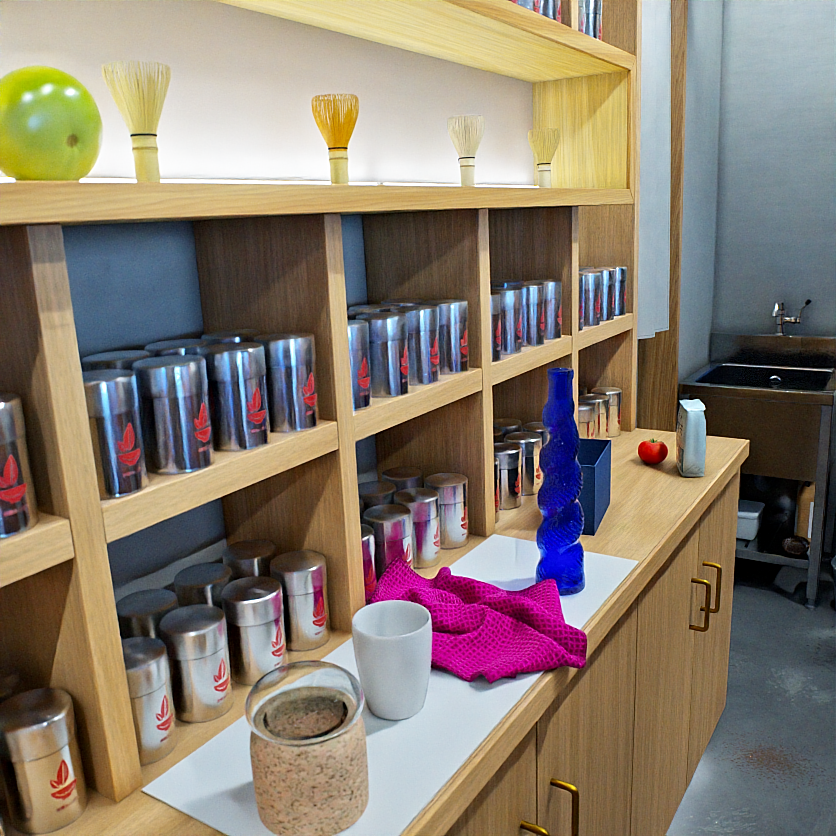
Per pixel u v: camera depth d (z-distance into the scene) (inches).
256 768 26.48
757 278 108.84
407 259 49.62
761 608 98.85
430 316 43.64
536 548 48.85
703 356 110.54
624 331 71.86
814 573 96.63
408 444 52.75
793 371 106.93
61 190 22.41
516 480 55.44
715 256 111.12
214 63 36.66
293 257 36.48
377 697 32.23
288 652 38.40
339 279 36.32
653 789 55.79
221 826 27.15
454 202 40.11
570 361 60.31
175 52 34.79
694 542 58.59
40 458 26.12
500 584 44.31
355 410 39.01
